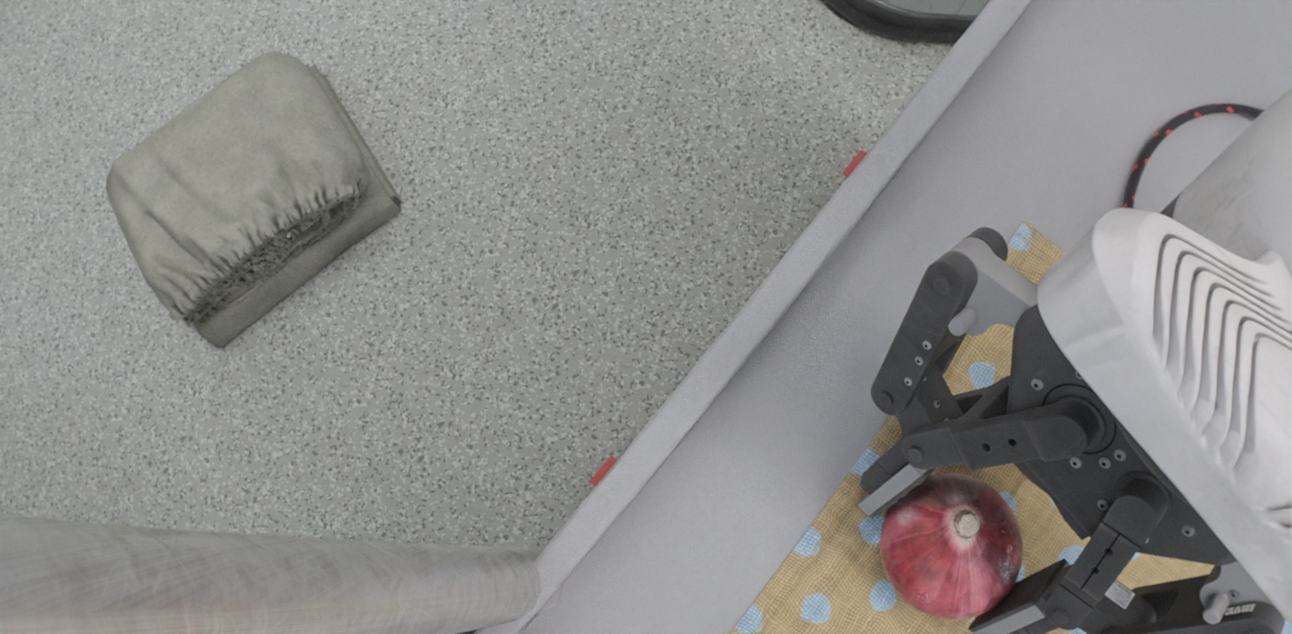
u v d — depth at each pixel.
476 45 0.974
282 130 0.813
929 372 0.260
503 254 0.950
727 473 0.311
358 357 0.940
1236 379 0.116
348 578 0.164
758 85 0.968
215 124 0.820
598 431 0.931
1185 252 0.127
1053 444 0.210
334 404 0.935
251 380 0.938
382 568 0.181
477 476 0.927
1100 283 0.124
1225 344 0.117
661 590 0.308
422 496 0.925
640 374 0.937
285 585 0.141
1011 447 0.224
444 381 0.937
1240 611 0.199
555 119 0.965
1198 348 0.117
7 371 0.940
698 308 0.943
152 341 0.943
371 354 0.940
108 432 0.933
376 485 0.926
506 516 0.923
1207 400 0.117
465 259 0.950
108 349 0.942
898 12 0.913
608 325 0.942
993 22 0.302
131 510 0.924
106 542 0.105
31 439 0.932
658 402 0.934
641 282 0.946
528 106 0.966
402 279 0.948
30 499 0.925
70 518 0.923
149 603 0.107
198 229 0.802
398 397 0.935
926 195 0.321
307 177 0.817
